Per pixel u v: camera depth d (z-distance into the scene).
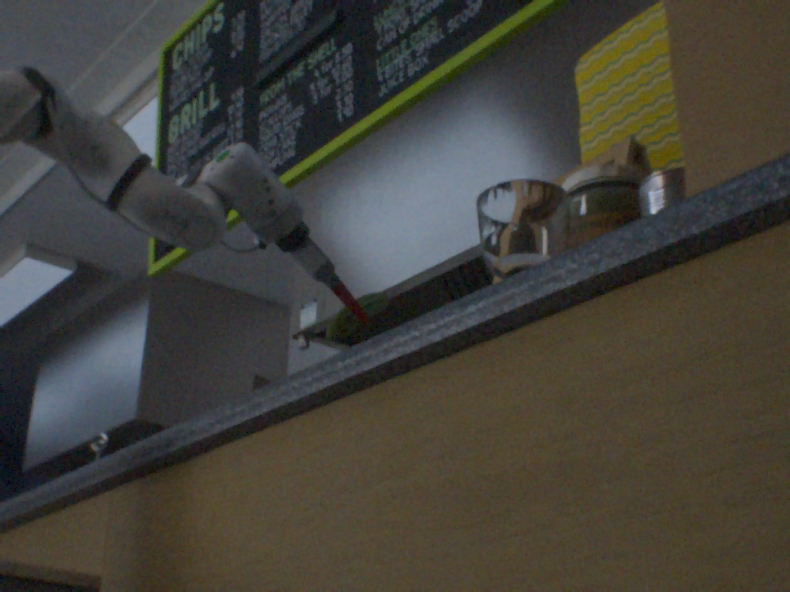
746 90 0.873
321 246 4.450
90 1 4.090
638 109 1.445
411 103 2.639
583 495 0.824
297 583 1.080
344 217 4.373
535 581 0.838
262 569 1.136
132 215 1.426
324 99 2.941
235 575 1.173
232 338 6.007
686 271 0.807
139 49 4.332
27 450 6.526
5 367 7.361
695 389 0.771
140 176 1.409
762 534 0.699
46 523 1.619
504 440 0.908
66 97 1.404
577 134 3.426
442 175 3.929
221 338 5.961
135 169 1.407
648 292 0.830
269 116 3.159
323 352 5.935
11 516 1.671
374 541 1.004
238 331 6.047
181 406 5.672
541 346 0.904
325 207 4.512
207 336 5.907
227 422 1.229
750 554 0.701
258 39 3.316
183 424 1.308
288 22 3.191
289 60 3.105
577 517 0.823
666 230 0.798
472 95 3.923
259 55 3.289
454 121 3.965
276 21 3.250
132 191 1.410
